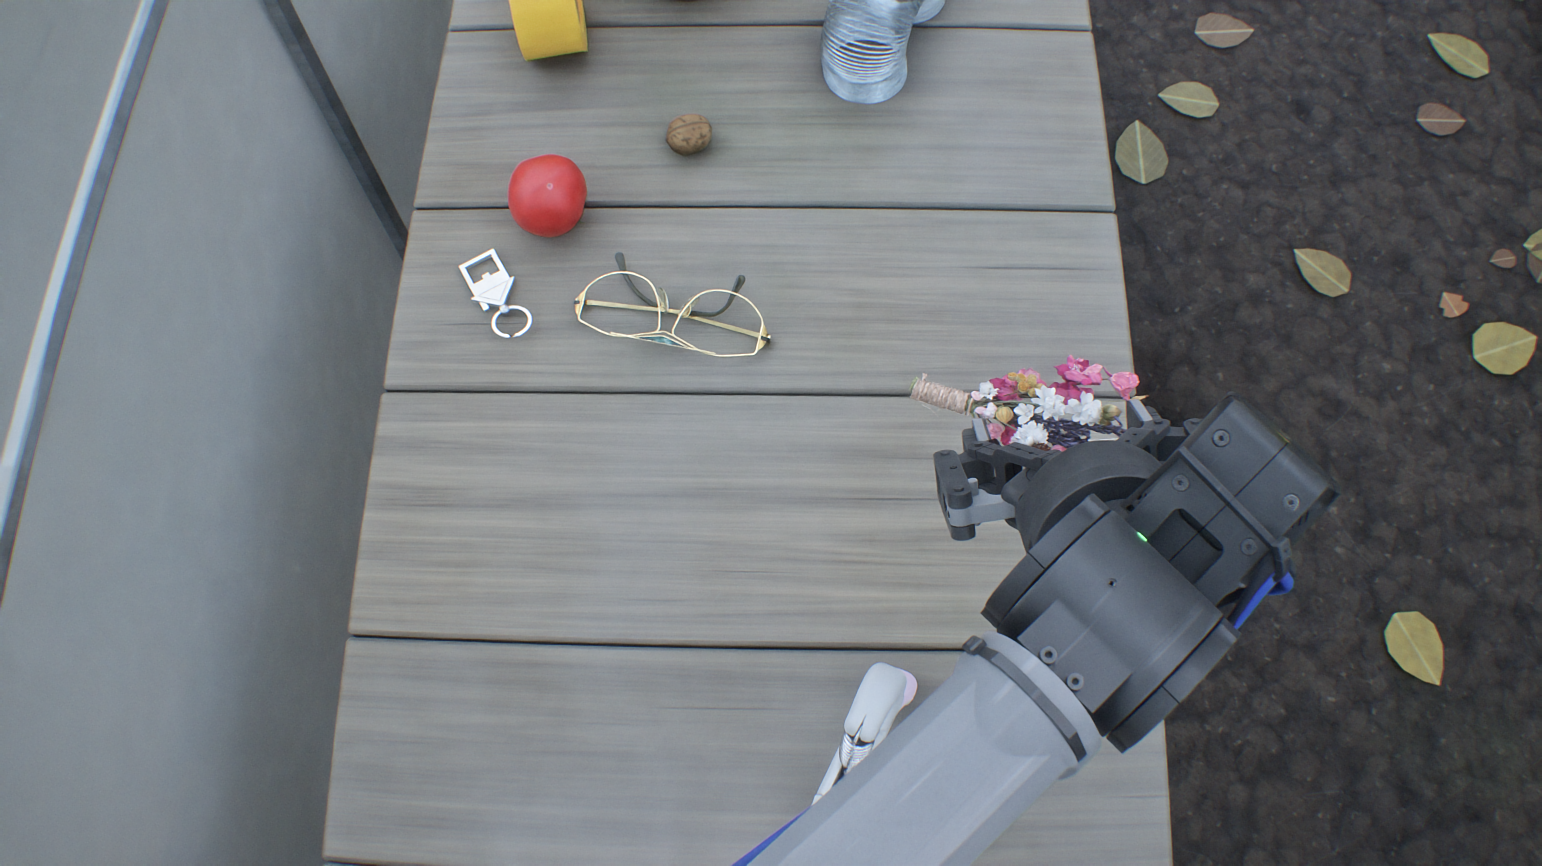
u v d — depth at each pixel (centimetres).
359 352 126.8
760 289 96.2
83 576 74.1
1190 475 45.5
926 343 94.1
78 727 73.0
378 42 129.9
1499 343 172.5
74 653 72.8
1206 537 46.3
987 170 100.3
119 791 78.1
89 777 74.3
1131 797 80.4
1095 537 41.6
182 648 87.3
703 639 85.3
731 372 93.4
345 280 123.4
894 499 89.2
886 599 86.3
